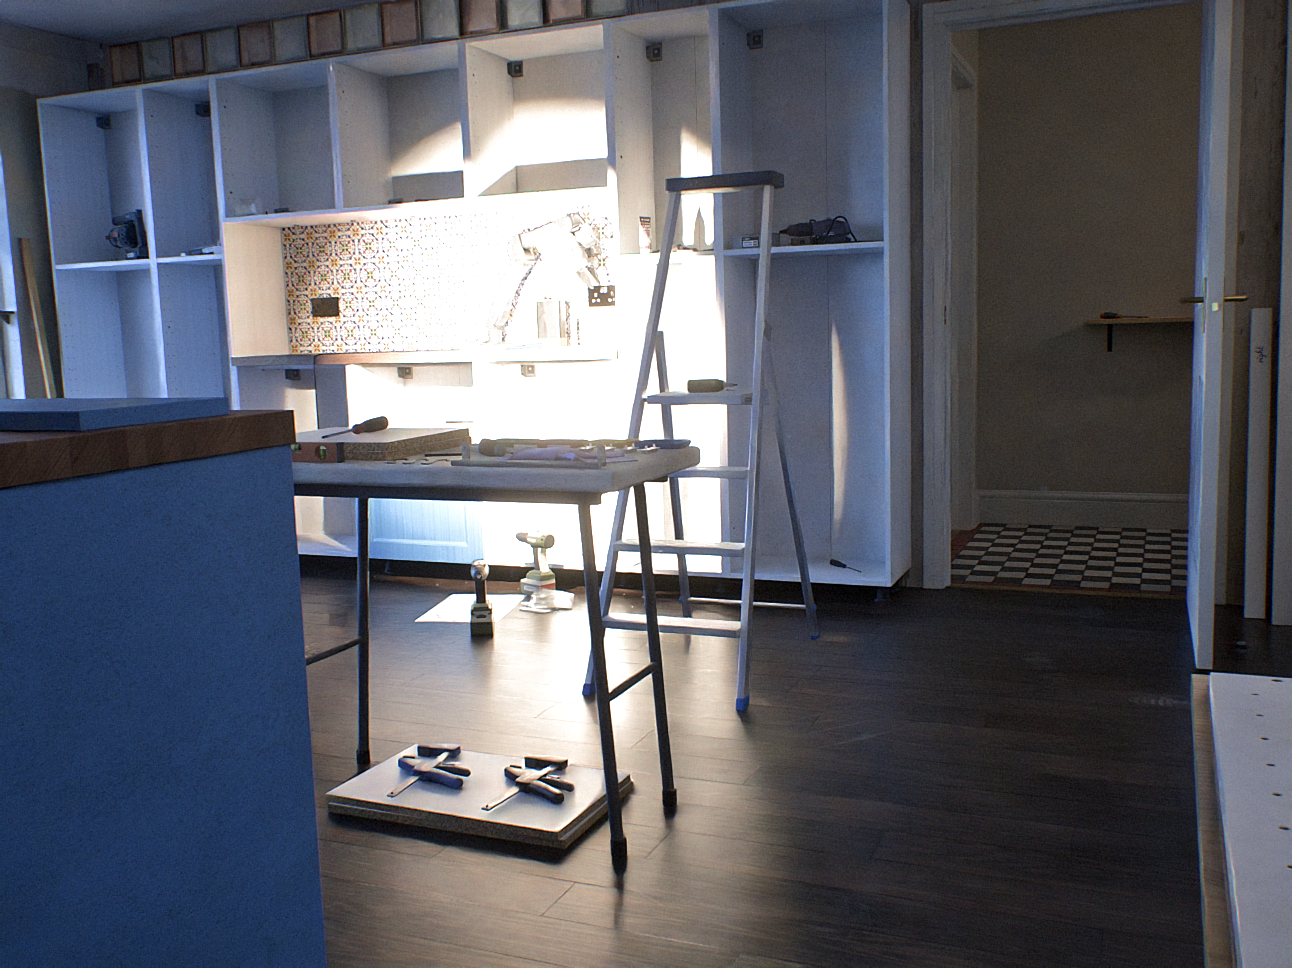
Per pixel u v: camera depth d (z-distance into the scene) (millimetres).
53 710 1087
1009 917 2037
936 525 4473
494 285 5065
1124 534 5476
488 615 4048
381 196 5103
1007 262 5710
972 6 4183
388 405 5183
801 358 4574
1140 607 4125
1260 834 649
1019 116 5606
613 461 2237
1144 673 3377
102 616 1135
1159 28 5334
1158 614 4023
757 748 2880
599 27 4377
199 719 1252
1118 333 5562
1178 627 3851
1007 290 5727
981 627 3928
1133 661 3495
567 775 2647
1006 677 3380
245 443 1297
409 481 2303
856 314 4471
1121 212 5490
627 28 4405
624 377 4498
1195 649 3456
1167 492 5569
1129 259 5503
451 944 2006
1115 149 5466
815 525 4638
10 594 1044
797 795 2588
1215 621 3911
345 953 1987
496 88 4775
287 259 5460
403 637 4033
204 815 1262
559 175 4864
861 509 4560
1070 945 1941
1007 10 4147
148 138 5231
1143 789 2562
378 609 4453
